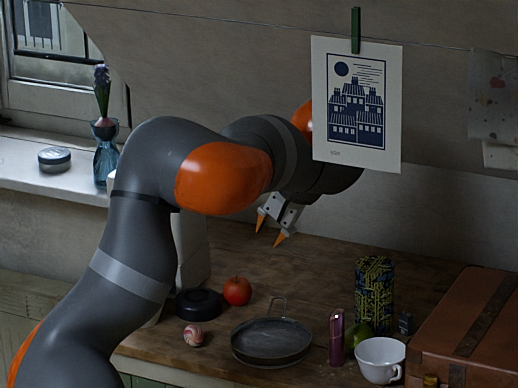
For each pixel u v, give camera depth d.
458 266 2.882
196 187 2.080
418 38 2.347
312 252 2.962
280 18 2.444
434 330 2.344
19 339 3.416
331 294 2.785
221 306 2.722
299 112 2.436
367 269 2.557
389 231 2.958
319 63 2.081
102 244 2.129
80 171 3.127
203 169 2.075
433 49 2.367
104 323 2.126
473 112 1.980
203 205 2.092
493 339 2.309
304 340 2.618
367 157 2.109
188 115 3.016
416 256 2.931
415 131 2.711
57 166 3.116
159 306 2.142
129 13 2.623
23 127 3.388
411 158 2.843
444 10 2.228
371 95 2.063
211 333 2.652
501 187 2.796
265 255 2.955
